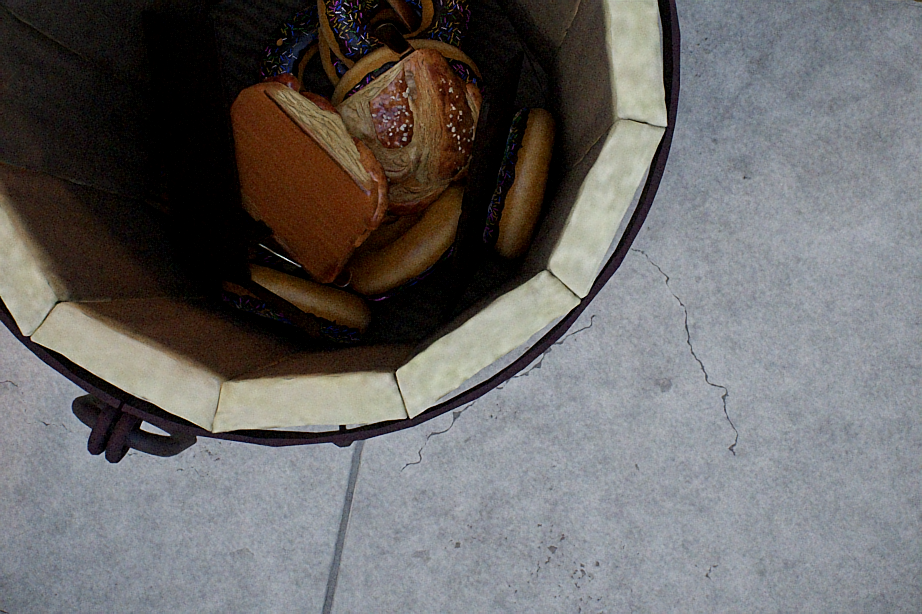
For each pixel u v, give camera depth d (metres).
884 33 1.144
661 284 1.132
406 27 1.072
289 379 0.688
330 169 0.916
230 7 1.107
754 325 1.131
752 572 1.120
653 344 1.130
